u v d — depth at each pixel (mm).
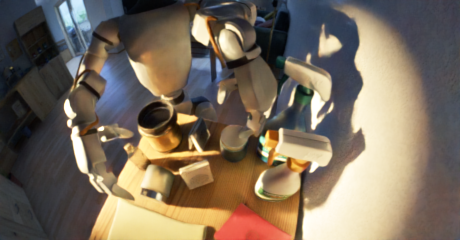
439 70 54
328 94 203
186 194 328
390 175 111
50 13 1741
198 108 651
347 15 247
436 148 58
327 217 213
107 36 264
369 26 170
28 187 679
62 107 1599
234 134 355
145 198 289
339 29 295
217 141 429
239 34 185
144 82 421
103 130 220
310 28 609
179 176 356
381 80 151
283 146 168
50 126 1323
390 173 112
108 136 229
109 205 279
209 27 182
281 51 1948
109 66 2379
